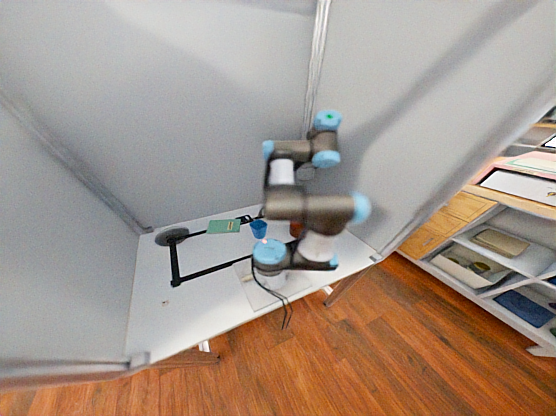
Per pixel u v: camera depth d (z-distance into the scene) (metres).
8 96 0.381
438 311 1.178
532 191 0.771
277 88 0.605
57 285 0.341
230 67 0.515
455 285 1.182
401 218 0.543
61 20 0.357
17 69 0.377
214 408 0.833
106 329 0.407
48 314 0.305
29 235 0.329
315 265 0.429
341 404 0.836
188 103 0.537
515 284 0.918
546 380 0.891
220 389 0.886
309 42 0.548
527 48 0.265
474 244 1.035
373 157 0.547
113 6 0.369
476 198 0.908
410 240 1.311
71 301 0.354
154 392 0.882
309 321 1.142
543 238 1.009
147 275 0.609
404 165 0.478
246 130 0.666
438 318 1.142
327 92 0.605
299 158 0.421
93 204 0.557
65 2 0.345
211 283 0.579
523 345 1.014
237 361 0.978
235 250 0.699
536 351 0.952
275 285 0.525
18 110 0.400
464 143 0.361
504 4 0.267
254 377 0.921
